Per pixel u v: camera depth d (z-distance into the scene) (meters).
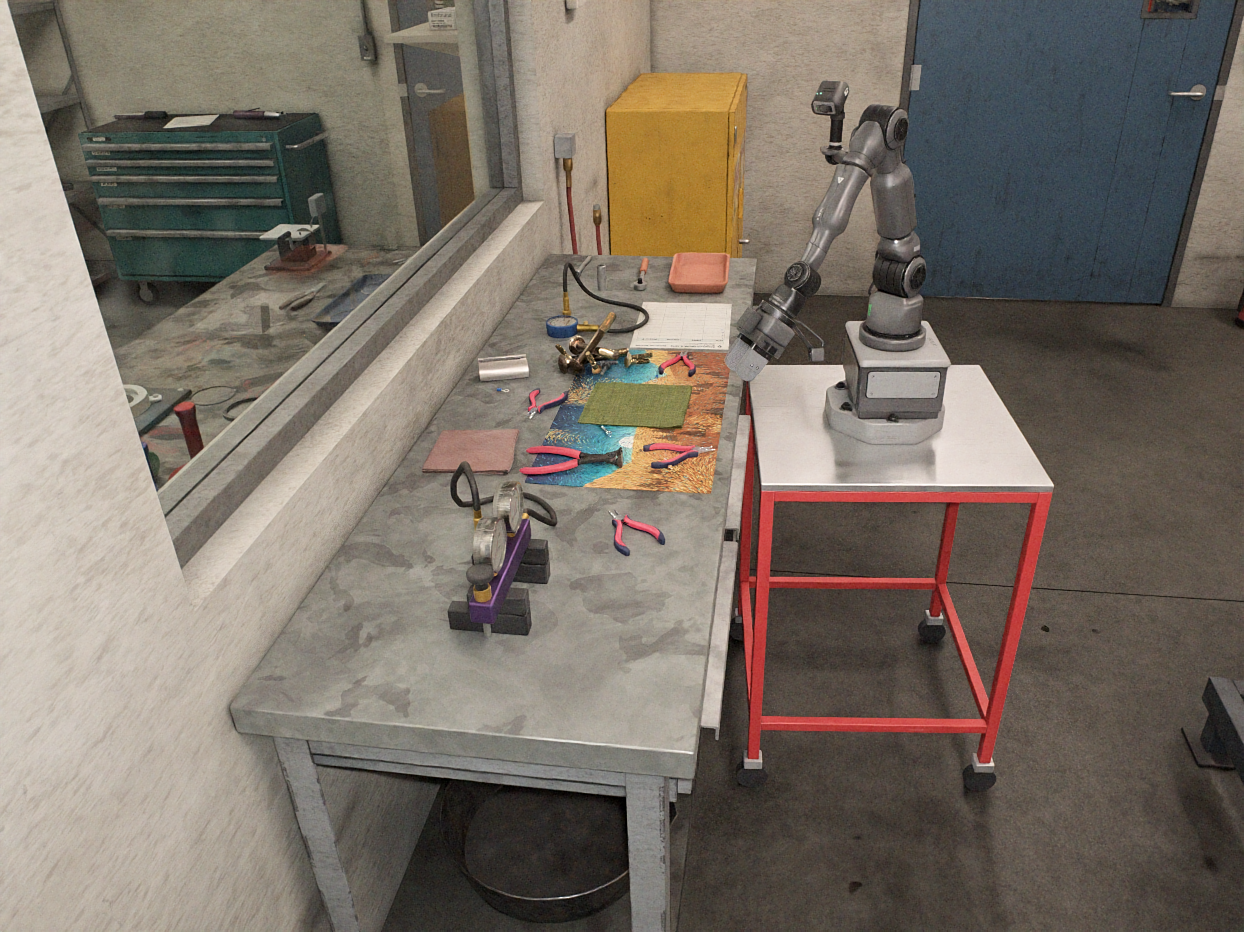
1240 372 4.030
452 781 1.761
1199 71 4.169
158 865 1.072
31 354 0.850
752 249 4.874
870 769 2.238
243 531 1.264
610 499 1.592
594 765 1.147
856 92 4.431
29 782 0.872
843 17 4.283
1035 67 4.264
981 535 3.046
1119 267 4.641
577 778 1.186
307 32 4.664
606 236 3.609
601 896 1.584
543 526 1.528
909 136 4.491
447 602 1.366
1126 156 4.388
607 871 1.699
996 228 4.639
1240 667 2.491
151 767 1.052
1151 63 4.183
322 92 4.800
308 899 1.448
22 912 0.868
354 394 1.616
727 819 2.126
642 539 1.490
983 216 4.621
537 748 1.147
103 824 0.976
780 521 3.145
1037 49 4.227
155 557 1.042
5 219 0.811
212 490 1.269
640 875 1.260
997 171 4.509
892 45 4.309
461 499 1.604
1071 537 3.023
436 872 1.712
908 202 1.735
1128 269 4.639
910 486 1.781
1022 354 4.239
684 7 4.361
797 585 2.538
